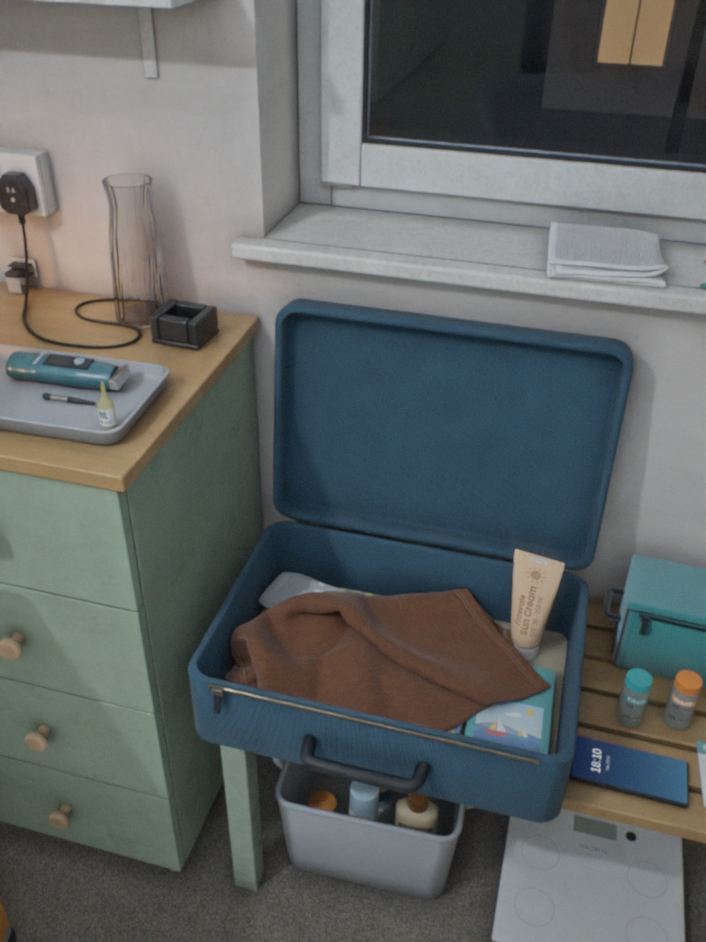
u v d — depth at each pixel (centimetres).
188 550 124.9
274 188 128.1
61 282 140.9
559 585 133.3
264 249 124.4
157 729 125.0
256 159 121.1
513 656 129.8
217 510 133.5
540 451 129.5
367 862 147.6
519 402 127.2
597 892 149.8
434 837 138.2
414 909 149.5
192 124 120.8
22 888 151.7
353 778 110.1
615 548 140.2
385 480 138.4
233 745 120.4
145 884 152.5
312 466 140.9
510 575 134.8
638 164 122.4
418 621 134.4
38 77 123.1
